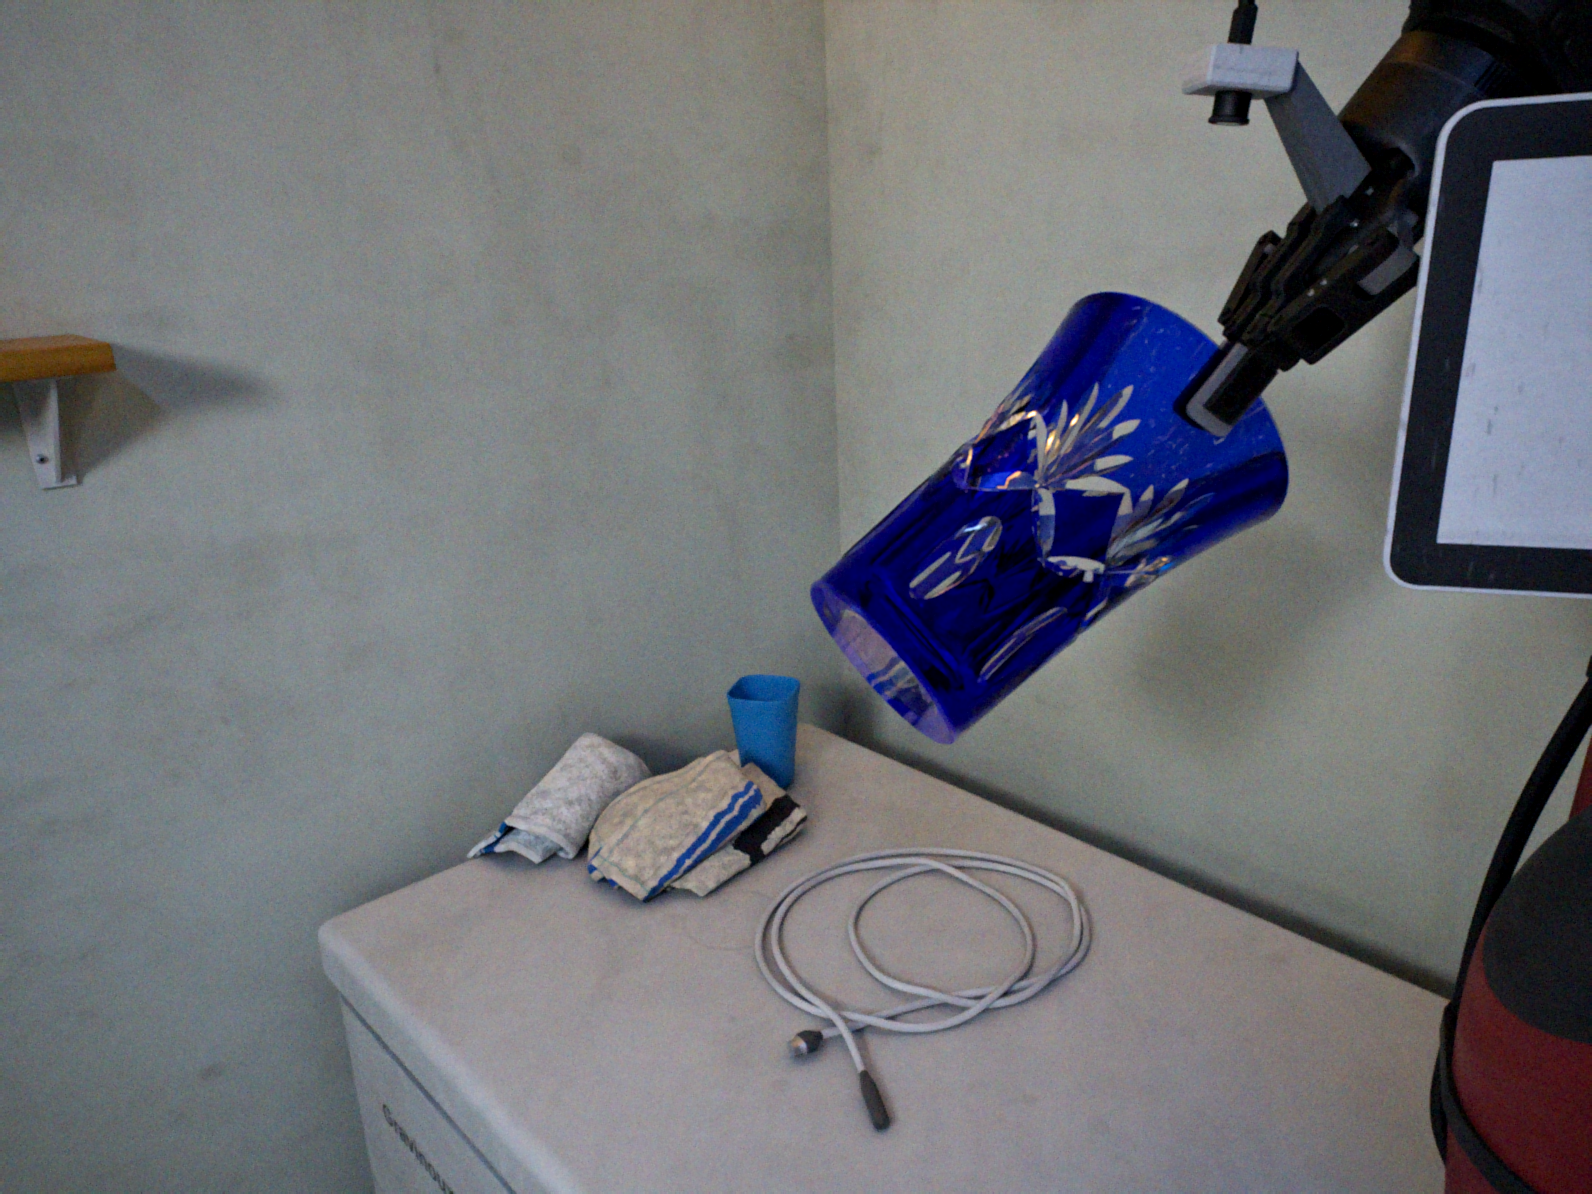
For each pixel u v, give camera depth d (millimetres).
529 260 1020
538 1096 771
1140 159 961
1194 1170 694
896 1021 813
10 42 759
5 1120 895
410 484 992
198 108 833
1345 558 916
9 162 771
